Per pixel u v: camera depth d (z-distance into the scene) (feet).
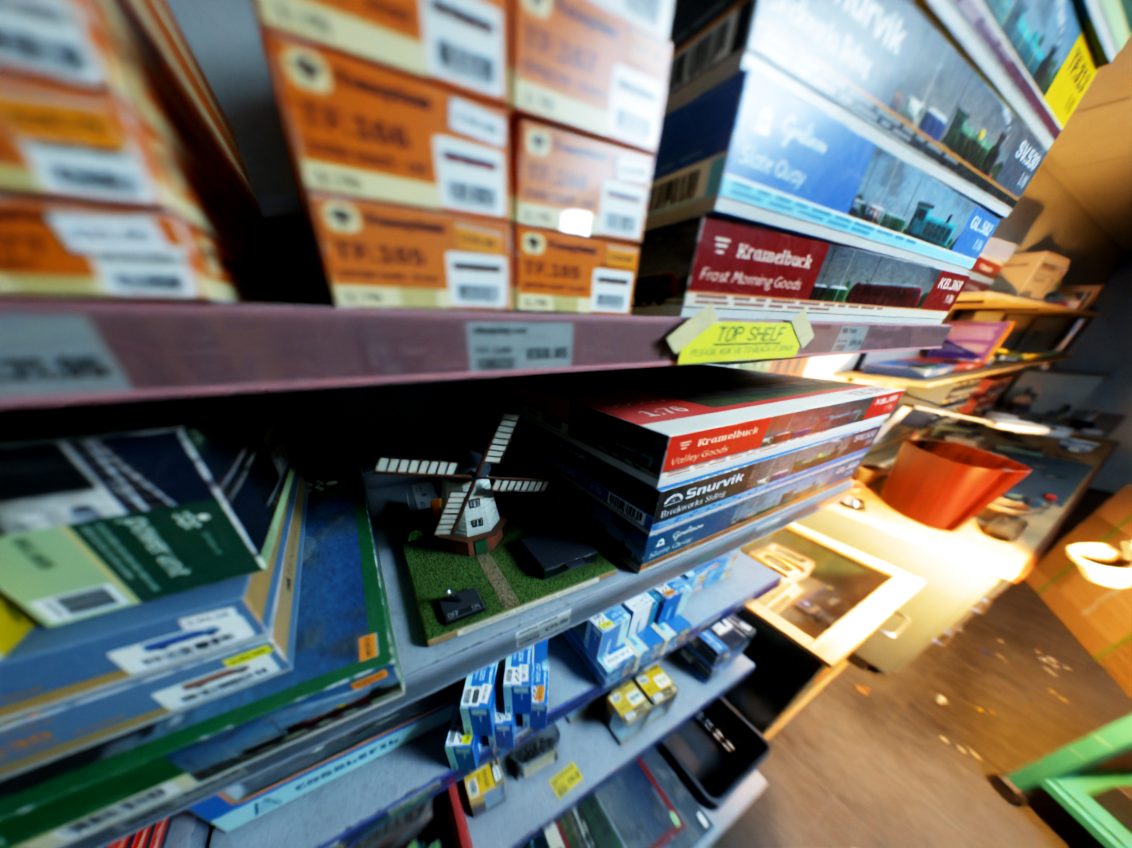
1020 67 0.895
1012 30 0.811
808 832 3.133
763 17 0.544
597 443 1.243
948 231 1.158
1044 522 4.074
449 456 1.144
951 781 3.503
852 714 4.090
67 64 0.278
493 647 1.007
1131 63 2.512
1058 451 6.450
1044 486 4.989
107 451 0.473
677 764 2.806
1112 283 9.062
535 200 0.513
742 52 0.563
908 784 3.474
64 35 0.272
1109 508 5.387
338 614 0.873
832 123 0.696
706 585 2.431
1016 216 4.410
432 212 0.459
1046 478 5.257
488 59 0.413
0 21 0.258
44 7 0.263
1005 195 1.212
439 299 0.512
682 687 2.771
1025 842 3.096
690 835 2.436
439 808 2.055
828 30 0.606
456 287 0.516
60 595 0.524
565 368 0.649
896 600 3.276
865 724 3.989
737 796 3.086
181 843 1.147
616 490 1.231
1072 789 3.014
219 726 0.632
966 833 3.145
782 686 3.064
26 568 0.489
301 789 1.322
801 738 3.843
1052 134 1.155
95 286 0.340
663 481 1.051
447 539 1.215
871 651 4.440
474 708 1.211
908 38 0.694
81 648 0.521
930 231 1.099
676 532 1.225
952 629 5.115
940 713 4.117
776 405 1.314
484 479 1.196
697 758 3.268
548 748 2.313
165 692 0.615
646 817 2.408
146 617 0.560
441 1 0.373
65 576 0.515
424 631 0.968
